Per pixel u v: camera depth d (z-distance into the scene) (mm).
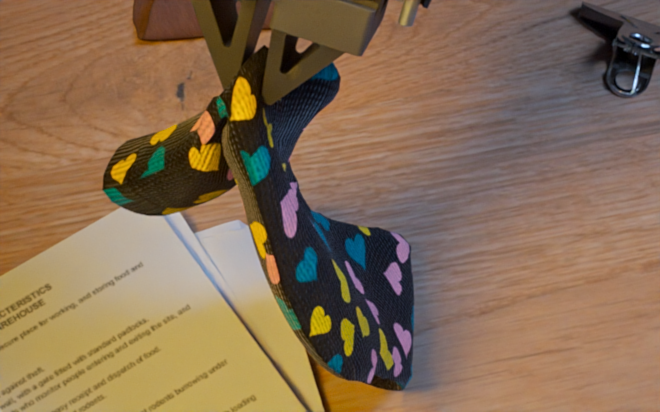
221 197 740
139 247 701
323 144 755
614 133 758
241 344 676
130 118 764
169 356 673
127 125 762
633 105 766
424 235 729
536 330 703
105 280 692
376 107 767
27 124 762
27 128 761
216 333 679
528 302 710
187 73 778
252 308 698
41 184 744
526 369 693
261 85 520
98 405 661
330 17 475
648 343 699
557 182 743
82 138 758
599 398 685
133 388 665
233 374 668
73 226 732
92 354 674
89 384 666
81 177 746
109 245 702
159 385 666
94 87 774
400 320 663
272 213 533
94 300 687
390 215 734
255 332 689
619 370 692
